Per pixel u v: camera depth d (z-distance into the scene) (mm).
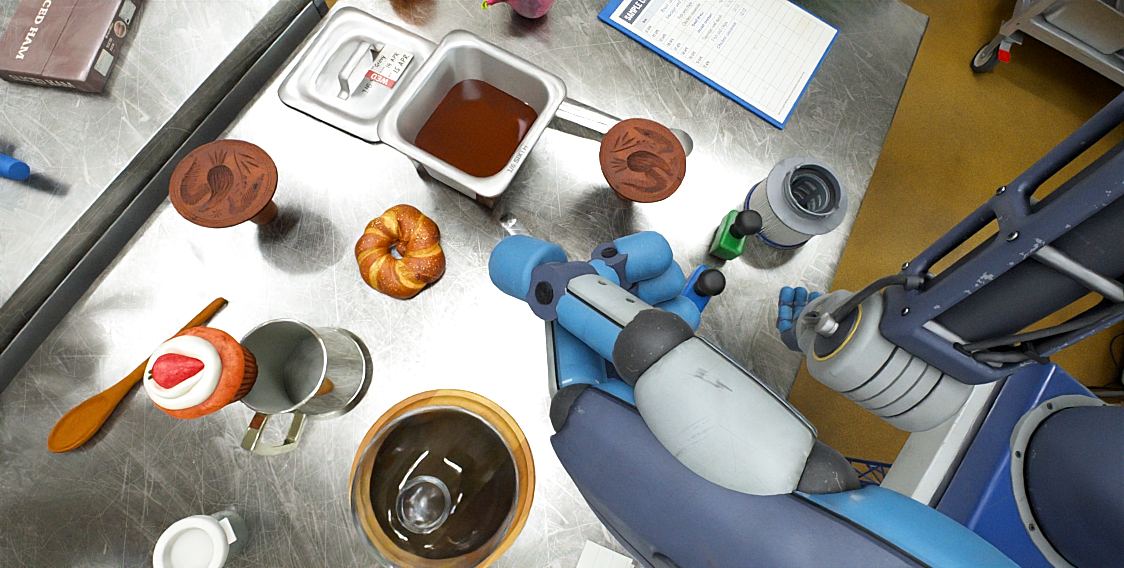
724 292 623
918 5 1925
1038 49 1929
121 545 488
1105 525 340
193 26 594
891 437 1457
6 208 515
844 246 657
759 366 602
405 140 529
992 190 1727
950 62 1864
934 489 432
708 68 704
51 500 492
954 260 1637
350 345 523
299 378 546
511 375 571
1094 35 1596
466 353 572
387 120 531
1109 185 185
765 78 710
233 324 555
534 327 588
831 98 719
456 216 615
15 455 499
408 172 624
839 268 1586
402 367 561
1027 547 387
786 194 582
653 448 92
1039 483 386
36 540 481
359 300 576
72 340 534
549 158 648
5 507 485
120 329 542
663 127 575
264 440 527
